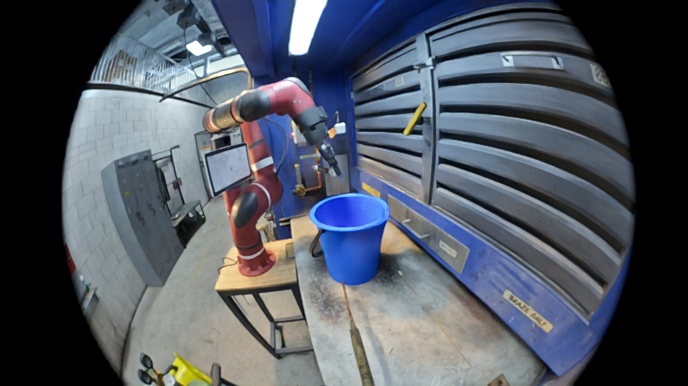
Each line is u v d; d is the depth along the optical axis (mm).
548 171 177
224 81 4317
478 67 248
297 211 1167
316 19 300
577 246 114
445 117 400
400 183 687
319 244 886
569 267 127
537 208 211
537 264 207
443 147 438
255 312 1372
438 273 634
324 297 585
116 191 774
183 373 385
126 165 922
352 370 337
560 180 153
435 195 511
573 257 133
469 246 387
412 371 311
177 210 2575
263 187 686
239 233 632
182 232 2372
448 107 418
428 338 396
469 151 358
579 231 113
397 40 431
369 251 574
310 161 1079
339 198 732
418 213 585
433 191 516
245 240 662
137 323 645
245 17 246
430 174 499
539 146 184
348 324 481
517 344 253
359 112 900
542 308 164
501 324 348
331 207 726
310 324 482
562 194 151
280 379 806
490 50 217
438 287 570
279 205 1106
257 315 1343
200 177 3938
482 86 263
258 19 262
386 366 339
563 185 147
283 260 817
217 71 4036
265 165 752
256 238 712
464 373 257
